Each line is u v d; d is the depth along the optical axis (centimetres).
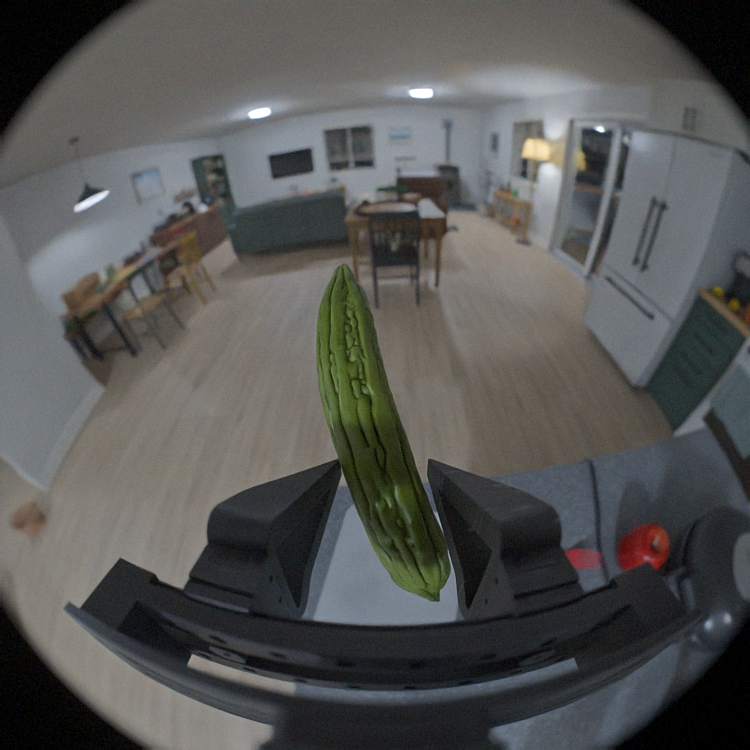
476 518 7.5
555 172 291.7
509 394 168.2
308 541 9.4
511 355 194.9
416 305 250.3
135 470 135.8
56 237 173.0
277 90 243.8
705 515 19.5
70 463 133.6
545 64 141.4
